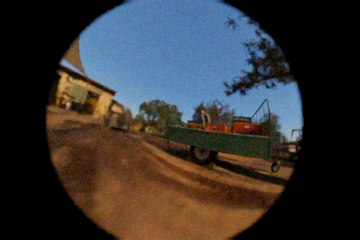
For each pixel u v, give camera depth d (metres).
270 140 0.529
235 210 0.208
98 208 0.115
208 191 0.447
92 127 1.403
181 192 0.422
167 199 0.331
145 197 0.305
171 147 2.469
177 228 0.146
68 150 0.277
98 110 4.726
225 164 1.308
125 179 0.398
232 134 0.900
